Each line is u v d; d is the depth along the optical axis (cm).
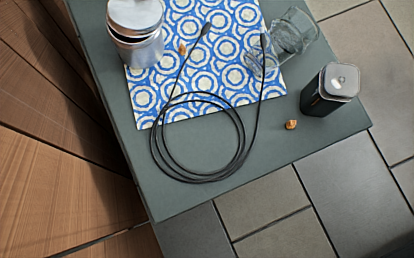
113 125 123.6
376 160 123.2
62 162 49.3
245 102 61.5
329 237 117.1
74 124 65.7
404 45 133.5
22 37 55.6
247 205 118.6
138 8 52.8
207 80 62.2
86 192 54.9
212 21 64.9
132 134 60.1
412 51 133.1
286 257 115.2
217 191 58.3
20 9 61.7
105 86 61.9
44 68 61.1
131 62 59.6
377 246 116.7
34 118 45.3
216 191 58.3
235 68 62.9
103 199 63.8
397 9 136.9
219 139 60.3
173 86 61.5
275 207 118.7
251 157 59.8
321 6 136.3
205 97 61.5
